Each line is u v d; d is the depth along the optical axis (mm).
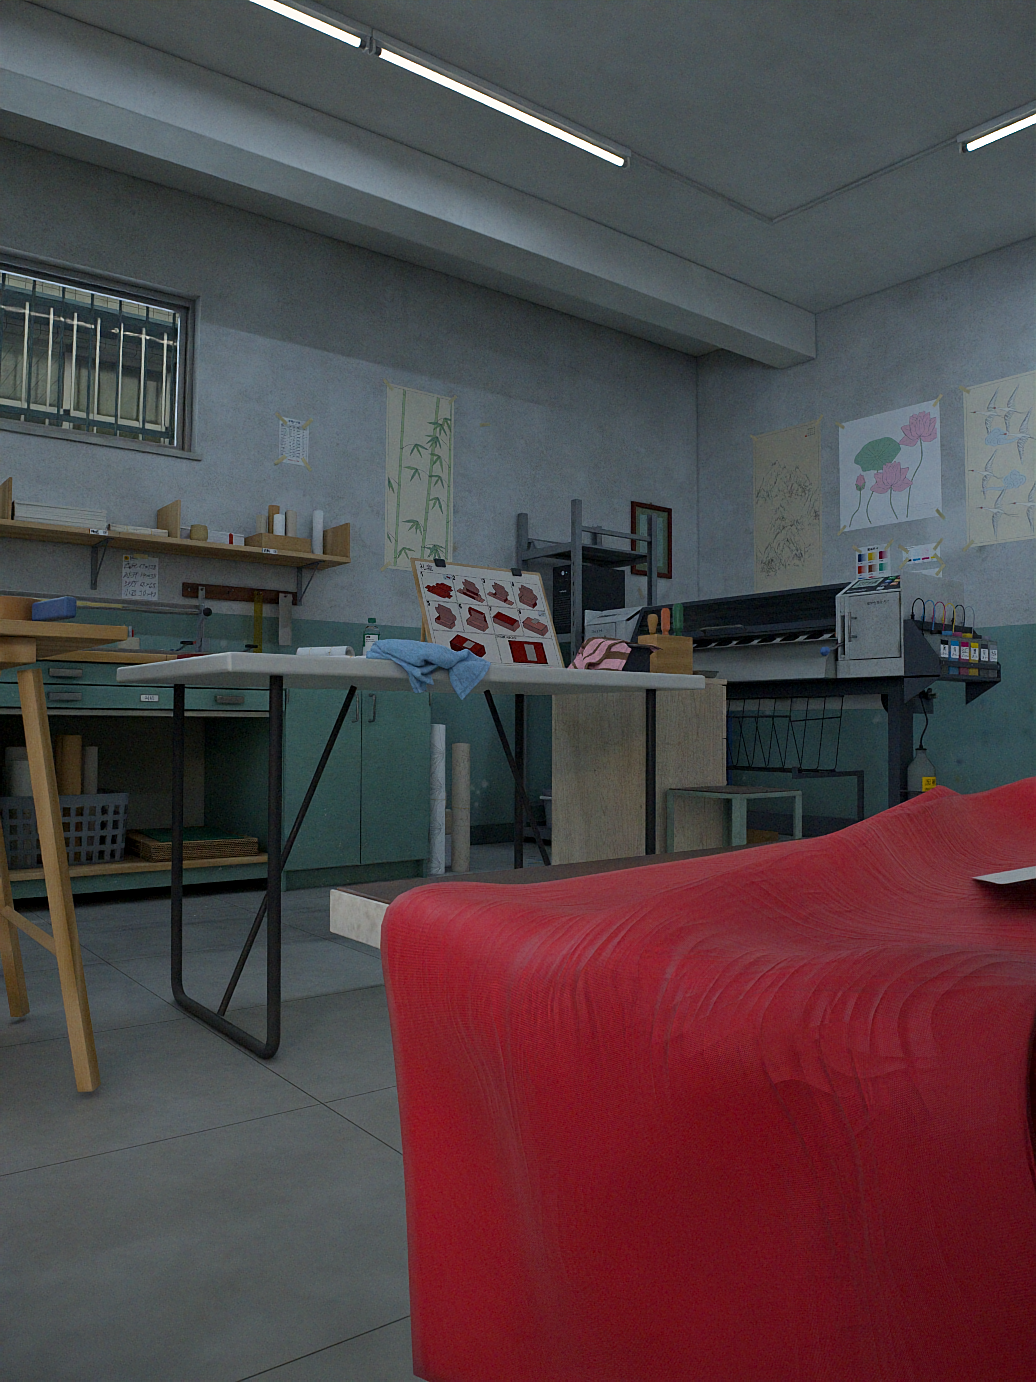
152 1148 1441
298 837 3745
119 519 4184
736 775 6067
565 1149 264
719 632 4340
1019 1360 160
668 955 262
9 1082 1692
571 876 439
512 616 2820
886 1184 190
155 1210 1252
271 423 4614
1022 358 4741
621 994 261
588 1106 262
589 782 2916
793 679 3972
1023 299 4738
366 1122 1555
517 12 3241
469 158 4129
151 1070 1774
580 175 4257
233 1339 982
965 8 3164
